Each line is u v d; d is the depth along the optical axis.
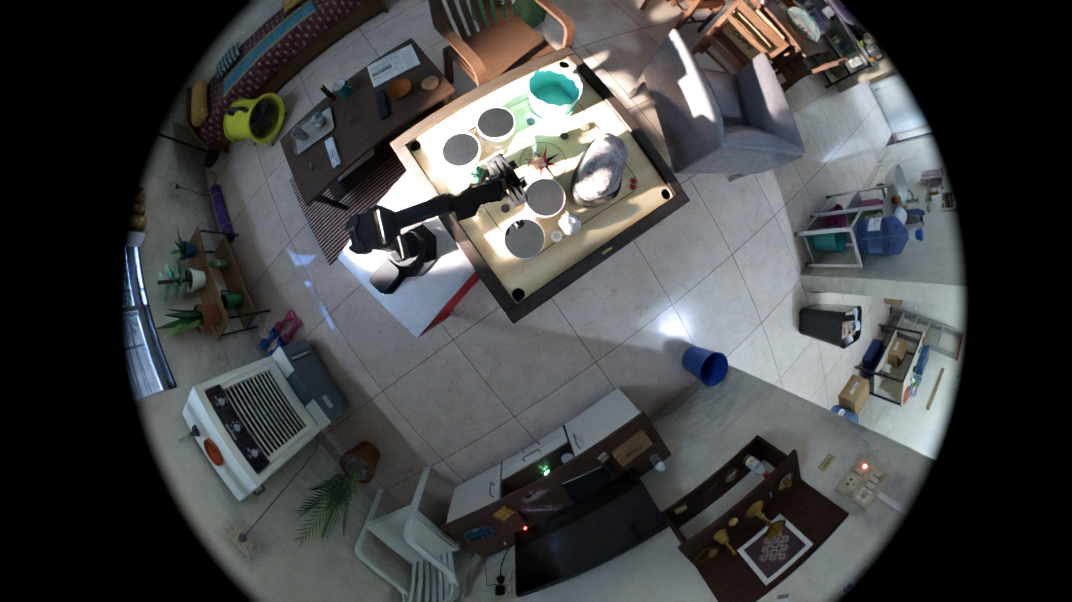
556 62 0.972
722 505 0.949
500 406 1.759
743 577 0.576
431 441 1.739
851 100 1.876
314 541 0.971
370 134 1.150
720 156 1.120
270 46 0.939
